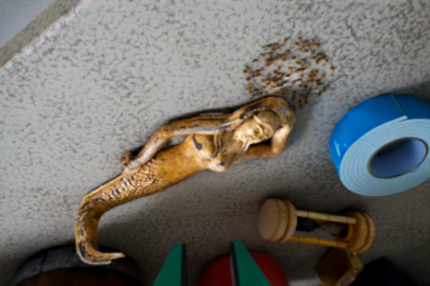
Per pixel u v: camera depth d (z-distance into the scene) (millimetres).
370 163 361
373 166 360
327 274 464
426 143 336
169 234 414
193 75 300
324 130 349
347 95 328
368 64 312
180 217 400
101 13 263
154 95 307
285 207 379
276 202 380
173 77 299
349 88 324
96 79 293
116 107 310
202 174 366
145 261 439
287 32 287
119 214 387
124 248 420
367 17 287
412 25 295
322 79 313
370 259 489
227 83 308
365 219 405
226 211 402
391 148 373
